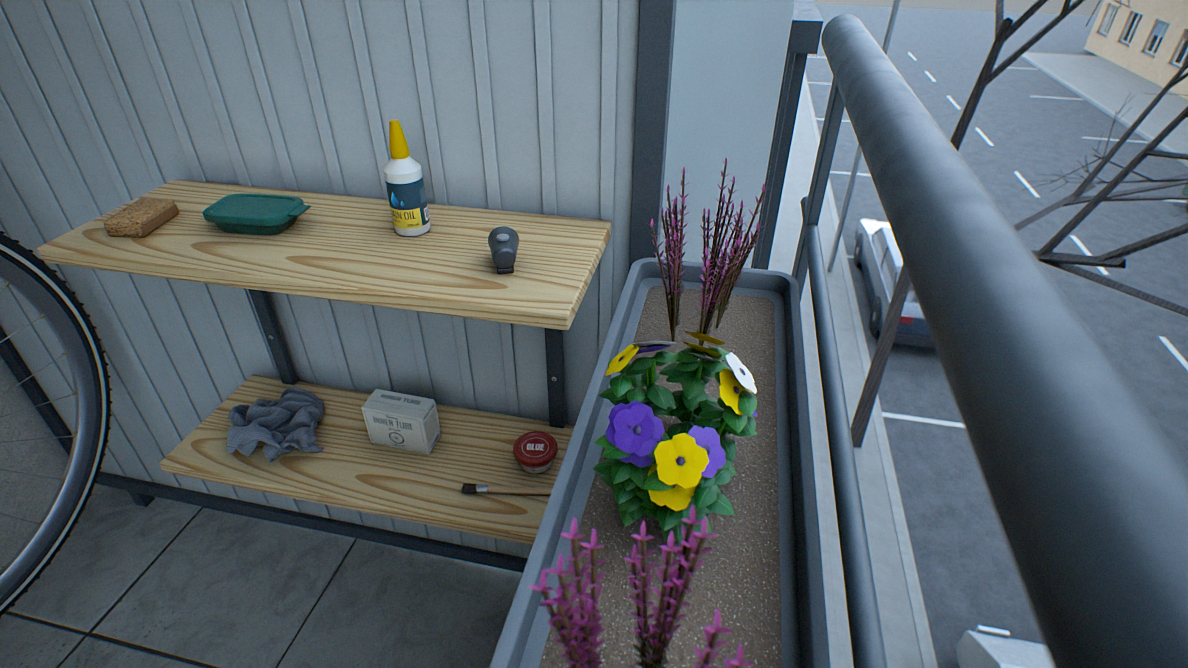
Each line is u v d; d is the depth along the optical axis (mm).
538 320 620
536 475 913
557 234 751
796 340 567
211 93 815
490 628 1242
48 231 1034
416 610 1273
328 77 772
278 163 859
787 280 656
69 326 1037
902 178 298
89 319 1067
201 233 752
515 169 787
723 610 378
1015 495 152
